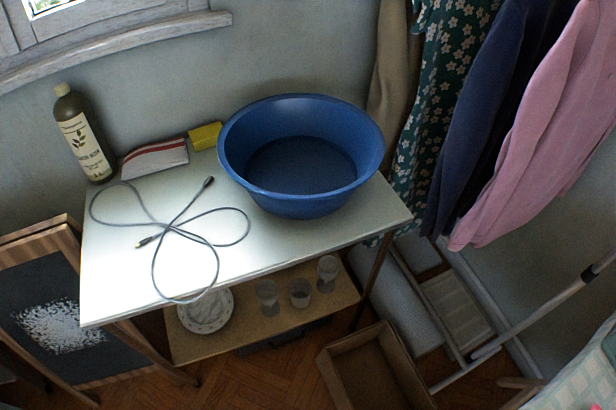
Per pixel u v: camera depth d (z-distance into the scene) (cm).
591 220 71.2
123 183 69.4
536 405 40.0
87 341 75.2
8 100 51.7
